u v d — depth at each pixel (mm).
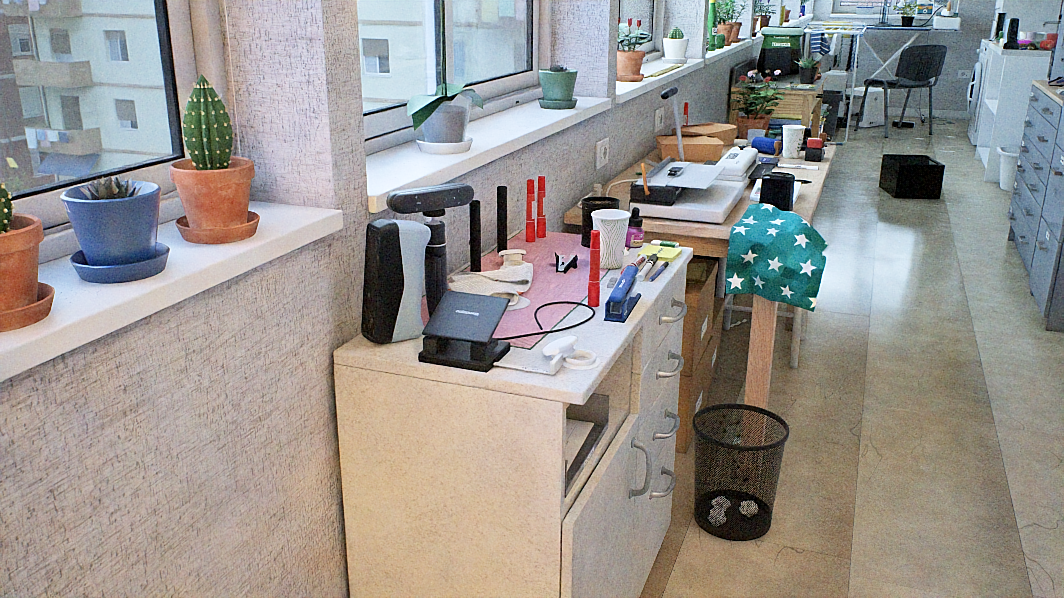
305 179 1427
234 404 1248
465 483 1435
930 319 3812
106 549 1058
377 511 1518
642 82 3171
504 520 1430
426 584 1529
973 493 2523
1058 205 3674
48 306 964
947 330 3694
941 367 3341
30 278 946
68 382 977
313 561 1492
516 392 1350
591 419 1668
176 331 1124
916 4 8879
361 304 1537
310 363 1413
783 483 2567
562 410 1332
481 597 1495
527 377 1359
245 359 1259
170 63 1349
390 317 1454
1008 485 2565
